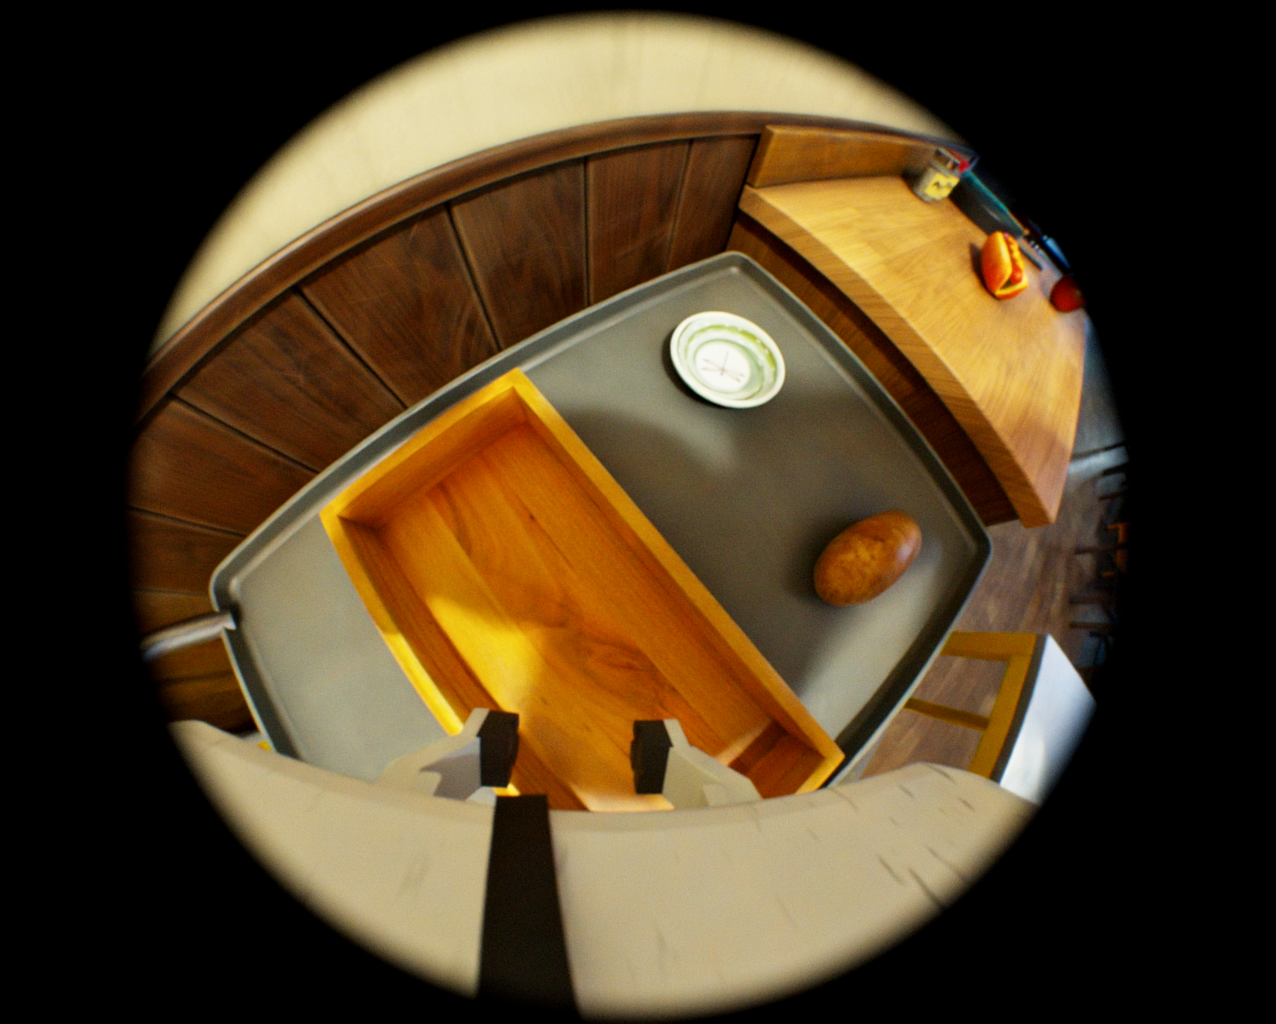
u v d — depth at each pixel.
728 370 0.250
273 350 0.142
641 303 0.267
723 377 0.248
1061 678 0.215
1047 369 0.248
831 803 0.051
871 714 0.196
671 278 0.261
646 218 0.245
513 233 0.192
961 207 0.334
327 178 0.096
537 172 0.162
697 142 0.194
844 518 0.237
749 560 0.223
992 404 0.210
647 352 0.258
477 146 0.128
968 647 0.321
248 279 0.102
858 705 0.203
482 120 0.116
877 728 0.182
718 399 0.225
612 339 0.259
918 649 0.212
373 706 0.178
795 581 0.222
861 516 0.239
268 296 0.115
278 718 0.161
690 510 0.228
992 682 0.990
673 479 0.233
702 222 0.284
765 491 0.236
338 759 0.165
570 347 0.254
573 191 0.188
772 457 0.244
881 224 0.266
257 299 0.112
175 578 0.177
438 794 0.056
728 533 0.226
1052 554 1.183
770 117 0.188
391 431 0.208
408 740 0.175
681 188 0.234
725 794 0.064
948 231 0.298
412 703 0.181
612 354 0.255
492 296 0.228
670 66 0.128
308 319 0.146
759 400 0.228
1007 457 0.207
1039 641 0.234
